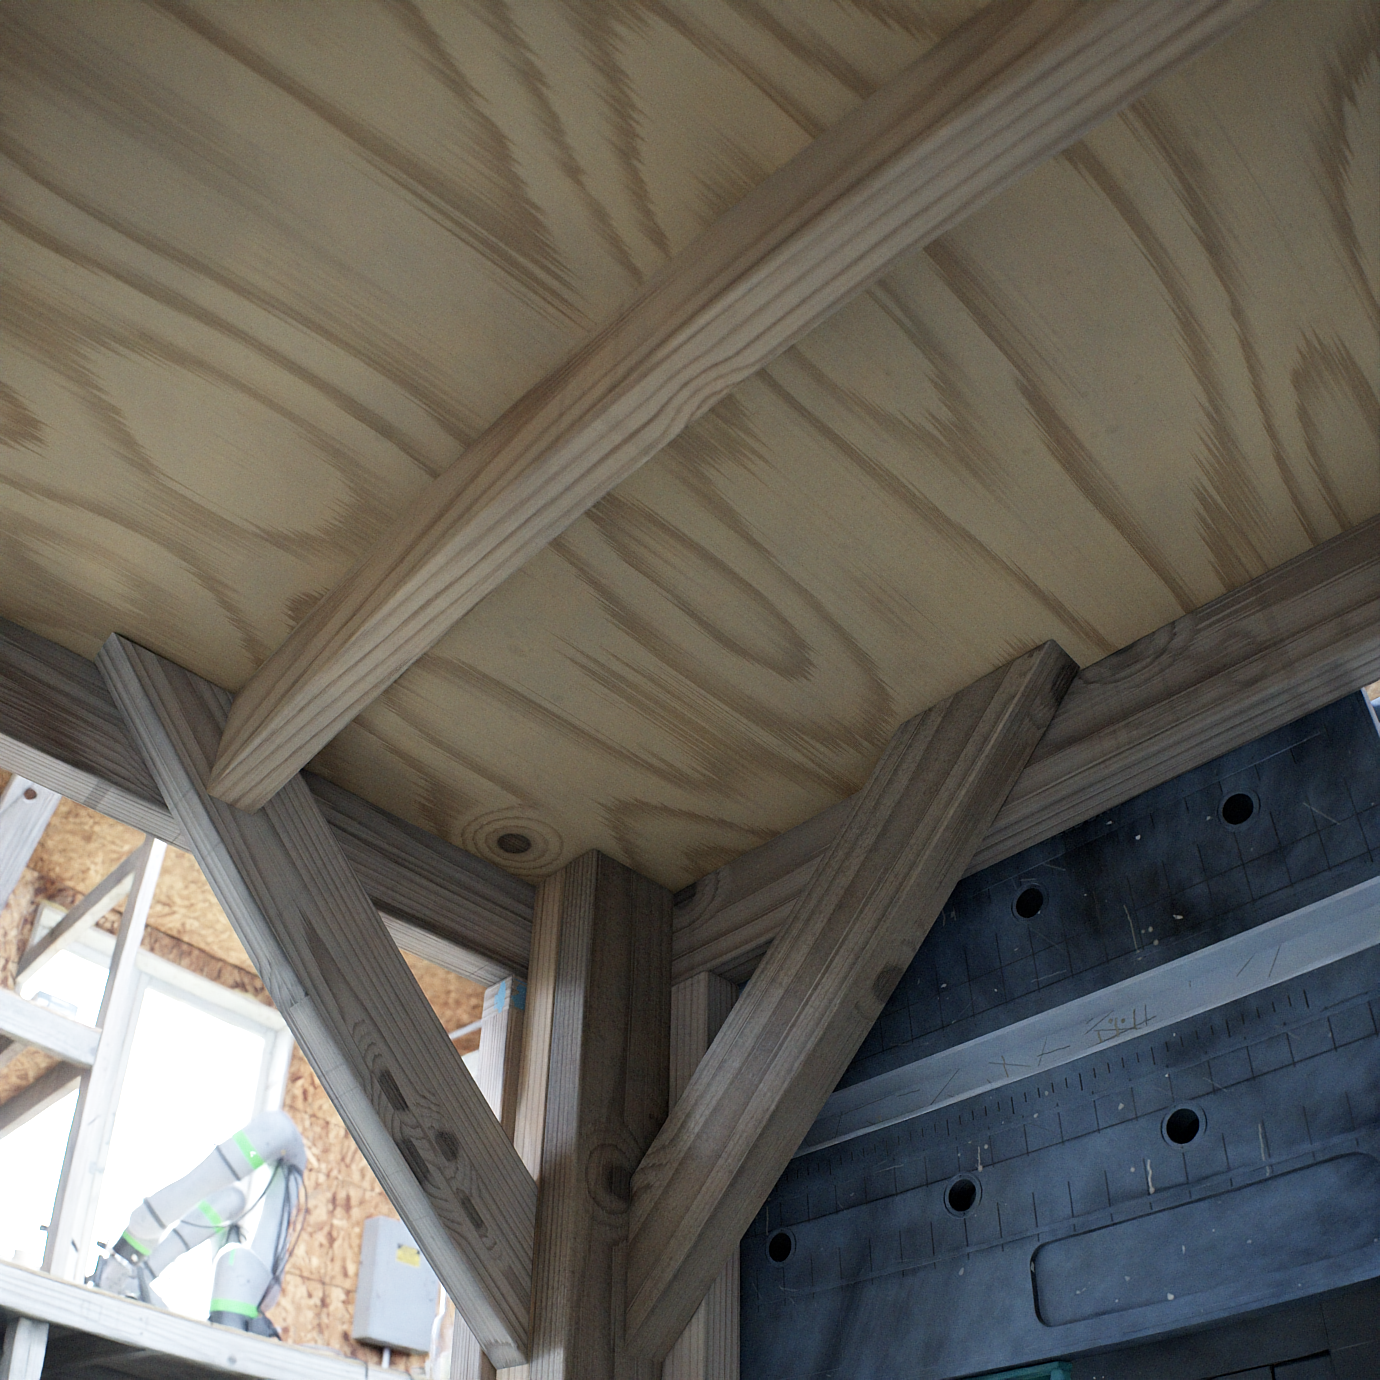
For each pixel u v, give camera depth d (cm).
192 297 53.9
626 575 71.9
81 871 388.6
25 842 319.3
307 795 82.7
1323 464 60.4
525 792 90.8
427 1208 78.8
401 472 64.9
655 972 96.5
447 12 41.7
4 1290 243.0
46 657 74.9
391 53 43.2
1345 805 63.8
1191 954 68.9
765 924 91.8
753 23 42.2
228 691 80.9
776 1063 79.9
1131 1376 79.7
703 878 99.6
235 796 77.0
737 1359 82.6
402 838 92.8
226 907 78.7
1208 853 70.0
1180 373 56.6
